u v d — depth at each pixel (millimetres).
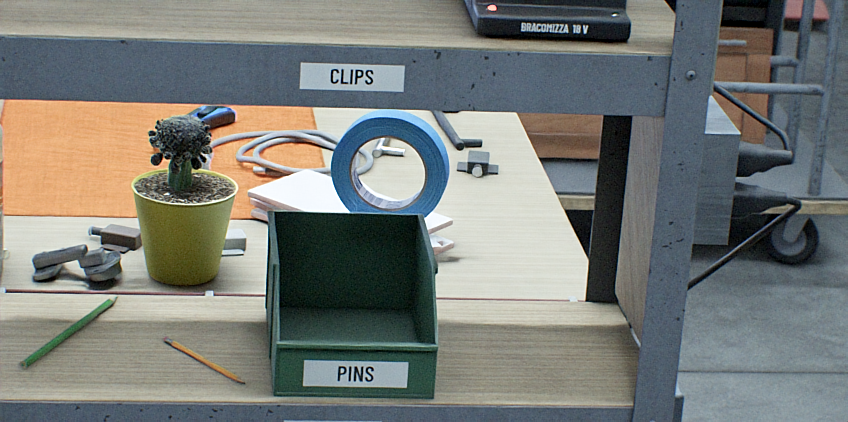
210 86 1815
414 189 2504
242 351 2015
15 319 2048
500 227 2410
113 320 2061
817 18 6587
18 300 2090
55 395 1904
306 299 2105
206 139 2168
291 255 2088
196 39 1801
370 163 2557
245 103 1823
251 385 1949
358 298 2110
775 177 4781
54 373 1945
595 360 2047
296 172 2494
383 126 2267
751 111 2006
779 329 4470
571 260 2332
